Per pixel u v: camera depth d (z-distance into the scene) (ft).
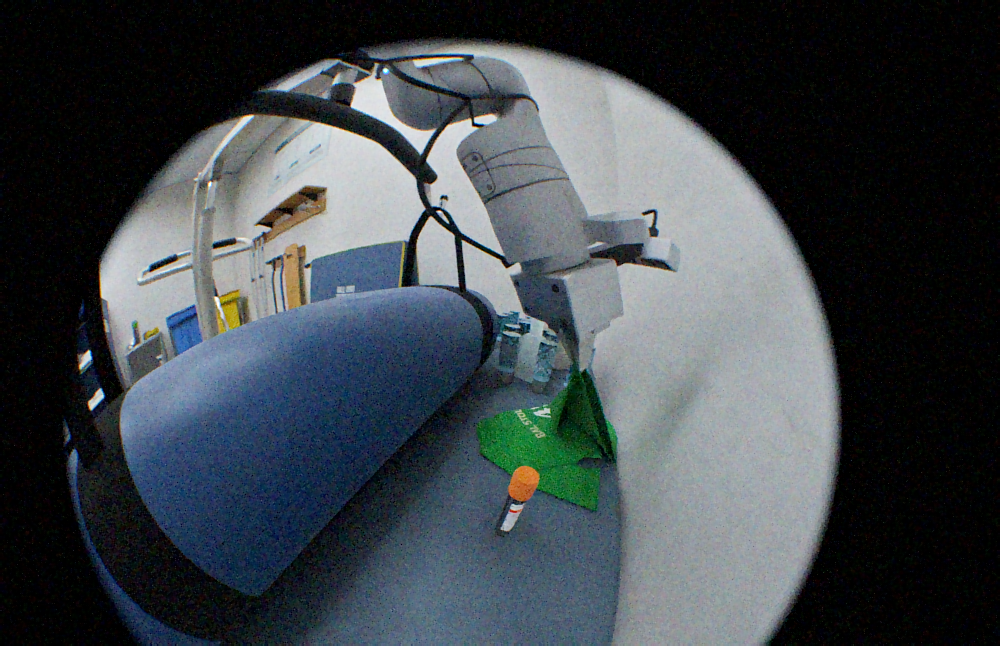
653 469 0.713
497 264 2.610
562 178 0.263
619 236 0.258
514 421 0.996
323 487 0.413
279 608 0.341
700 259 0.389
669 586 0.343
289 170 2.322
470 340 0.959
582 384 0.717
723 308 0.327
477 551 0.556
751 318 0.203
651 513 0.618
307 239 3.418
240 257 4.625
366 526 0.592
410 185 2.258
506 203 0.332
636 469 0.865
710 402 0.424
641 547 0.587
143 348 2.609
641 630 0.331
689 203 0.298
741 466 0.248
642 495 0.734
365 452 0.521
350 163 2.135
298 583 0.414
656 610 0.332
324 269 2.712
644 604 0.399
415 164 0.571
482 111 0.183
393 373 0.557
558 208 0.300
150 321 2.564
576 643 0.324
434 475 0.773
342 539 0.547
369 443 0.524
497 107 0.165
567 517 0.641
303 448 0.354
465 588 0.470
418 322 0.677
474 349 1.022
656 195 0.560
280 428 0.317
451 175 2.006
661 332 0.820
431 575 0.495
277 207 2.613
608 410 1.545
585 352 0.602
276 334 0.369
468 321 0.949
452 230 0.431
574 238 0.340
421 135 1.602
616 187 1.301
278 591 0.378
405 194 2.376
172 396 0.184
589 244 0.351
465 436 0.952
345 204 2.723
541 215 0.320
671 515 0.494
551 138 1.165
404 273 1.128
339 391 0.424
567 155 1.278
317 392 0.385
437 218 0.397
